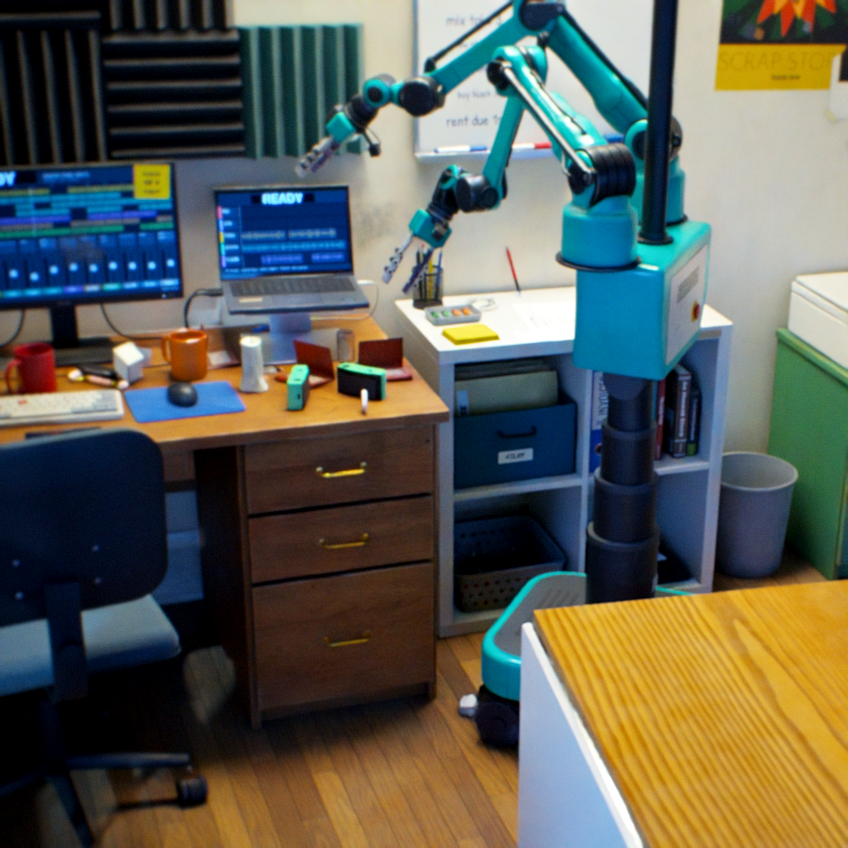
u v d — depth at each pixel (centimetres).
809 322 447.7
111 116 370.0
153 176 366.0
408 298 418.1
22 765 356.4
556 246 428.0
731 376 465.3
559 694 246.4
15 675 304.6
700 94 425.9
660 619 264.7
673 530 452.3
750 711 240.2
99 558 297.4
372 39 387.8
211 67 373.5
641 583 362.1
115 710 378.1
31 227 360.5
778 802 219.5
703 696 243.5
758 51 427.1
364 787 354.4
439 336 391.5
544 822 261.3
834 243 460.2
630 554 357.8
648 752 229.3
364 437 351.9
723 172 437.8
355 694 383.4
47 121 363.9
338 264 393.3
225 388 360.0
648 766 226.1
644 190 329.4
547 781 256.7
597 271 313.4
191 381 364.1
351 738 371.7
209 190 387.7
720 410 419.3
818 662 254.1
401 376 369.3
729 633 261.4
